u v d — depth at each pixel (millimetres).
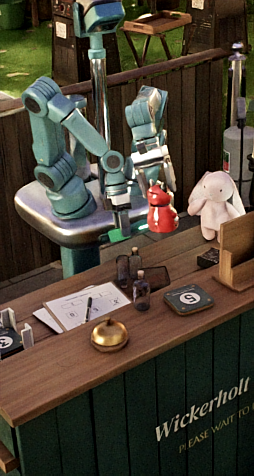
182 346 1755
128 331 1704
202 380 1851
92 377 1565
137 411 1743
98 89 2413
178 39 8705
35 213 2578
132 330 1707
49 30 9430
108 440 1718
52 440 1606
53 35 6991
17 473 1631
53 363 1613
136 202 2585
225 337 1843
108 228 2492
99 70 2383
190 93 4269
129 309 1783
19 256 3967
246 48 7925
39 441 1584
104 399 1659
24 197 2673
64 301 2116
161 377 1751
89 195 2532
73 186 2470
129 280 2229
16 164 3744
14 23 9453
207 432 1945
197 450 1947
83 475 1710
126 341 1652
